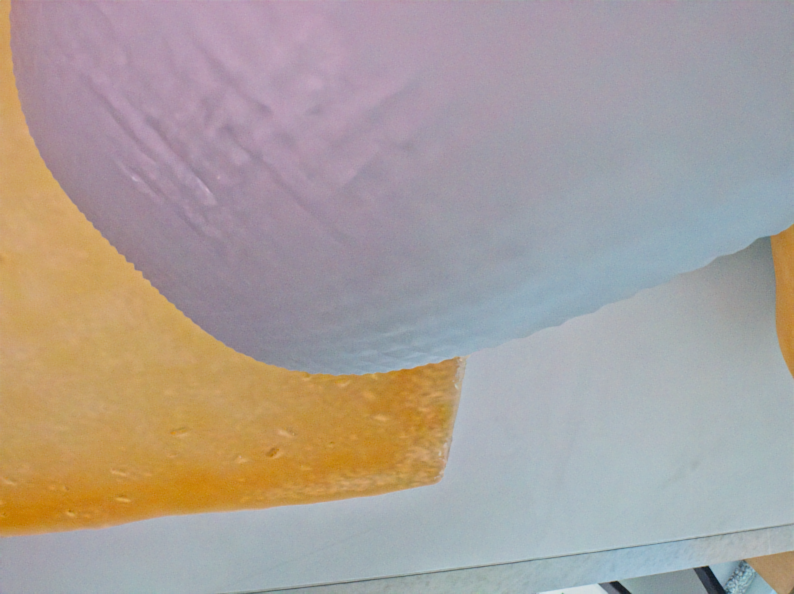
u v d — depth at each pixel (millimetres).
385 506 190
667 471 235
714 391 223
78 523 120
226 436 108
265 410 105
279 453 110
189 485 115
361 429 108
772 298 212
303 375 101
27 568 156
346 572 197
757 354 223
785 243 169
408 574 209
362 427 108
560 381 193
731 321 209
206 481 114
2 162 79
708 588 1281
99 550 161
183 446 109
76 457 109
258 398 103
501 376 183
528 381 188
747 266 200
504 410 190
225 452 110
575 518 227
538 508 217
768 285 208
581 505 225
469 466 195
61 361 97
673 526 254
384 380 102
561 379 193
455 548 211
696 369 214
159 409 104
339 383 102
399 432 109
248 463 112
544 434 201
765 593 1569
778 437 253
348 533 190
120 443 108
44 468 111
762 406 239
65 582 162
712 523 265
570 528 229
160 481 114
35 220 84
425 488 193
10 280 89
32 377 99
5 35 70
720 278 198
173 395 102
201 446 109
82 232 85
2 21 69
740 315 210
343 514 186
